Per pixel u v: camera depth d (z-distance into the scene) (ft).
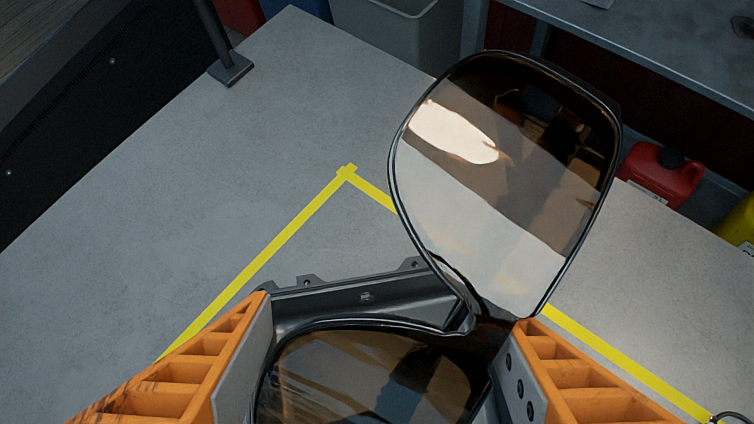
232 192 2.199
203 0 2.166
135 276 2.039
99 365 1.858
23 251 2.163
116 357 1.869
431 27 4.392
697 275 1.793
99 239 2.150
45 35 7.511
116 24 3.934
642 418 0.290
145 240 2.122
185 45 4.750
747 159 4.327
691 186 3.893
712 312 1.718
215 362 0.339
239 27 6.730
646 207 1.955
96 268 2.078
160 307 1.957
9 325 1.981
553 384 0.313
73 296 2.021
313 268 1.976
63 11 7.791
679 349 1.670
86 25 3.723
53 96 3.671
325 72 2.508
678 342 1.682
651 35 2.627
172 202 2.207
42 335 1.944
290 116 2.385
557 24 2.788
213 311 1.926
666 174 3.936
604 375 0.322
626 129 4.920
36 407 1.793
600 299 1.793
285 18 2.758
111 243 2.133
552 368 0.335
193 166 2.297
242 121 2.402
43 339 1.935
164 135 2.415
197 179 2.256
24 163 3.658
